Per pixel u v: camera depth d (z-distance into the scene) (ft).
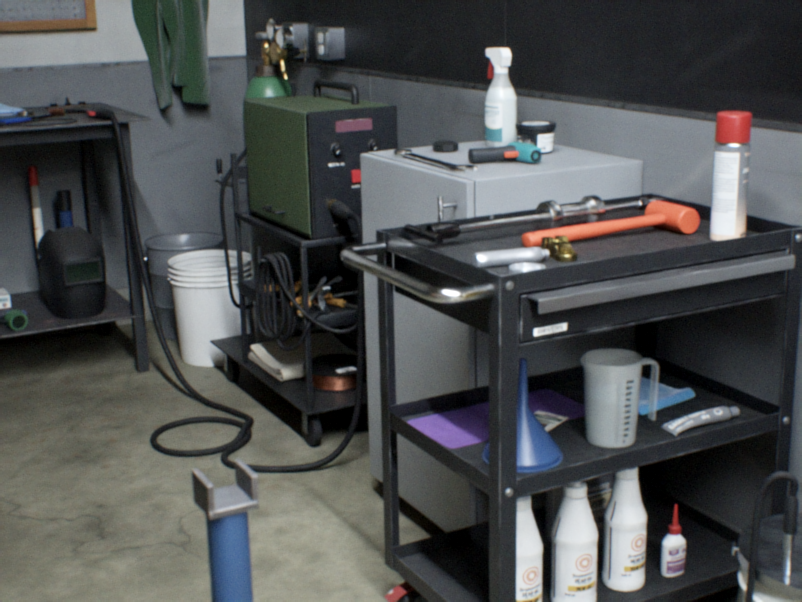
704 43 7.902
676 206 7.586
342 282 12.451
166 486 10.396
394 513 8.000
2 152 14.131
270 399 12.492
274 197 11.279
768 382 7.837
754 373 7.941
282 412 12.109
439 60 10.999
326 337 12.739
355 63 12.551
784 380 7.439
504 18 9.951
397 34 11.642
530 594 7.165
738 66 7.659
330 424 11.754
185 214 15.397
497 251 6.813
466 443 7.366
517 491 6.617
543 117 9.662
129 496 10.211
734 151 7.115
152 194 15.126
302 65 13.766
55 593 8.612
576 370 8.464
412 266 7.320
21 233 14.453
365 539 9.332
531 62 9.698
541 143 8.985
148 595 8.554
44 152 14.364
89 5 14.112
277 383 11.717
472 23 10.404
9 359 14.028
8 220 14.344
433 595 7.497
